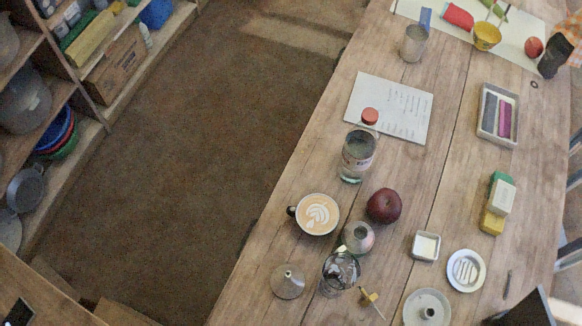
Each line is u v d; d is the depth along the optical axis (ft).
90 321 2.645
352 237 2.693
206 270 5.732
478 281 2.723
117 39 6.310
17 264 2.816
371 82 3.520
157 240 5.928
